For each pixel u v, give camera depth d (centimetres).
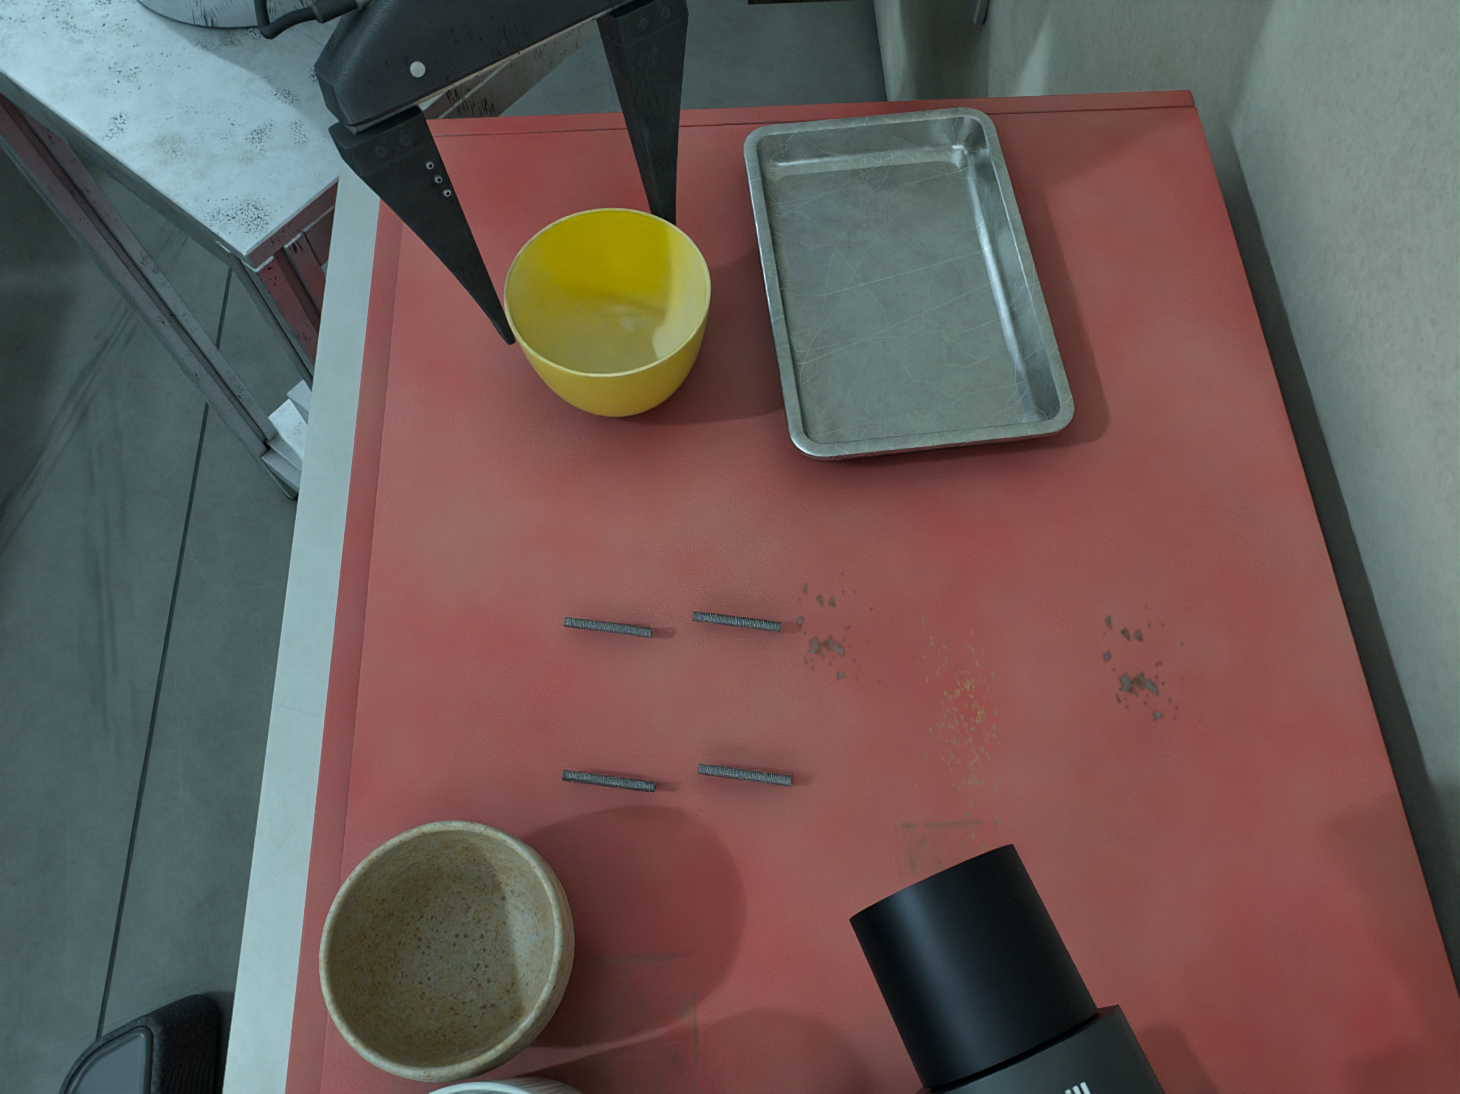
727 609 51.6
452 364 57.3
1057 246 60.2
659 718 49.5
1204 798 47.9
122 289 111.7
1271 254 63.4
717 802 47.9
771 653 50.7
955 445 52.6
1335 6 56.1
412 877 44.0
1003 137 63.4
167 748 140.9
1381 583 54.4
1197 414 55.7
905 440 52.4
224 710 142.9
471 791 48.2
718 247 60.3
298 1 75.4
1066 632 51.0
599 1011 44.5
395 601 51.9
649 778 48.4
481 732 49.3
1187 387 56.4
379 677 50.4
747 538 53.1
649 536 53.2
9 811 137.8
